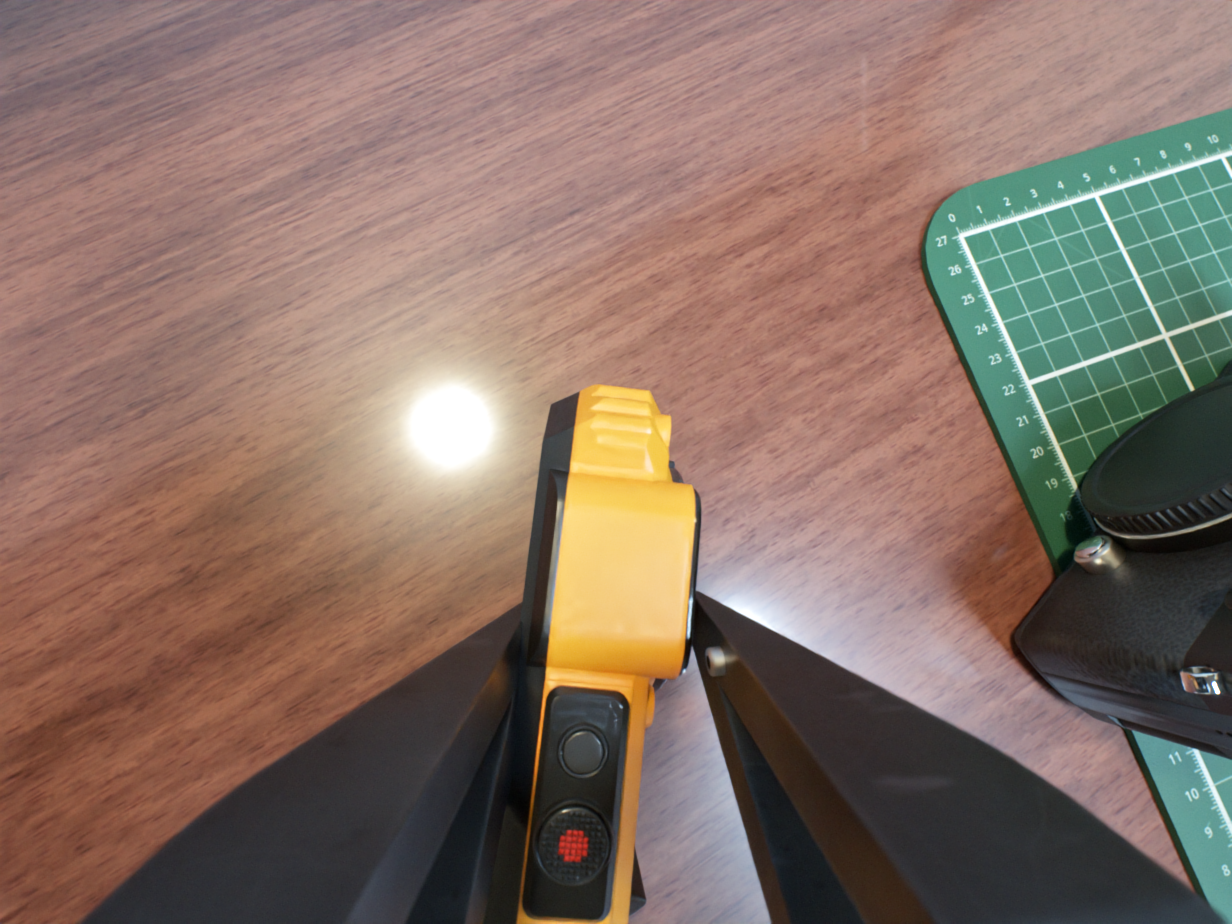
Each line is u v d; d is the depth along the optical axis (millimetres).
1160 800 165
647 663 96
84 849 145
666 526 98
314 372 168
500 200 181
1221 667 113
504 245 179
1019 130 200
